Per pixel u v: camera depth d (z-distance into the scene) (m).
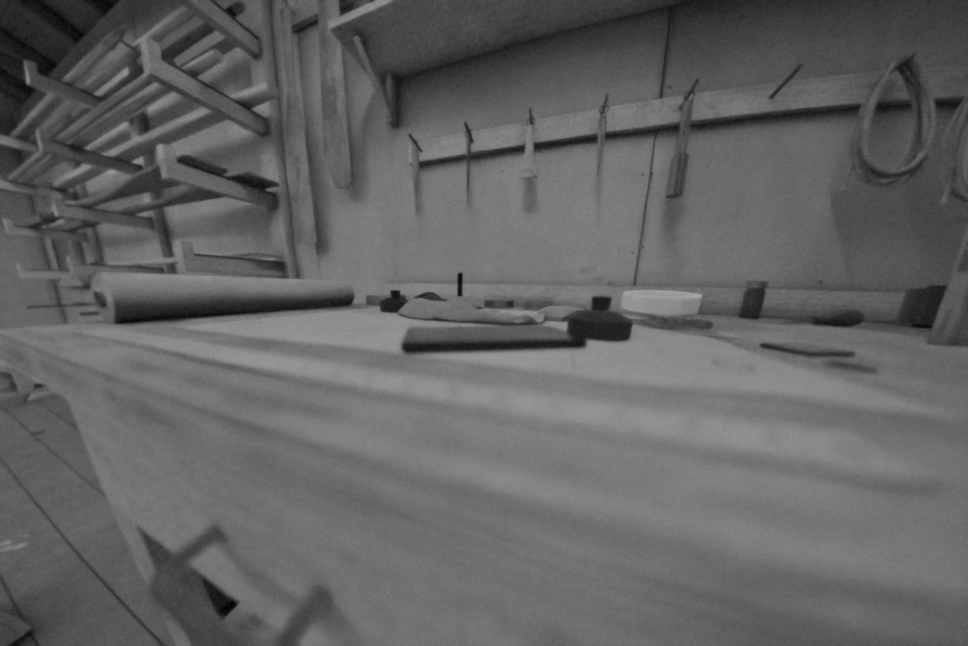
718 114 0.529
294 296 0.514
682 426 0.089
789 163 0.522
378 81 0.684
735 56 0.513
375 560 0.103
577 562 0.057
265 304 0.464
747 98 0.508
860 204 0.497
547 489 0.061
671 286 0.644
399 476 0.070
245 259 0.884
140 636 0.553
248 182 0.882
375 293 0.951
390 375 0.137
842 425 0.091
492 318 0.333
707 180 0.576
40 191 1.413
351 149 0.859
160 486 0.174
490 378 0.138
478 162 0.734
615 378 0.139
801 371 0.155
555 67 0.624
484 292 0.789
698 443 0.078
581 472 0.067
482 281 0.806
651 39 0.553
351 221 0.919
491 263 0.784
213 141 1.072
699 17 0.518
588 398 0.114
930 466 0.067
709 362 0.174
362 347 0.200
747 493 0.059
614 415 0.097
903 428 0.087
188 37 0.833
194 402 0.103
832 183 0.506
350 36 0.616
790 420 0.095
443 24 0.587
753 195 0.554
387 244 0.890
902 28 0.421
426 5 0.544
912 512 0.052
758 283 0.500
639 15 0.550
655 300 0.322
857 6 0.435
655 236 0.633
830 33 0.457
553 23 0.579
